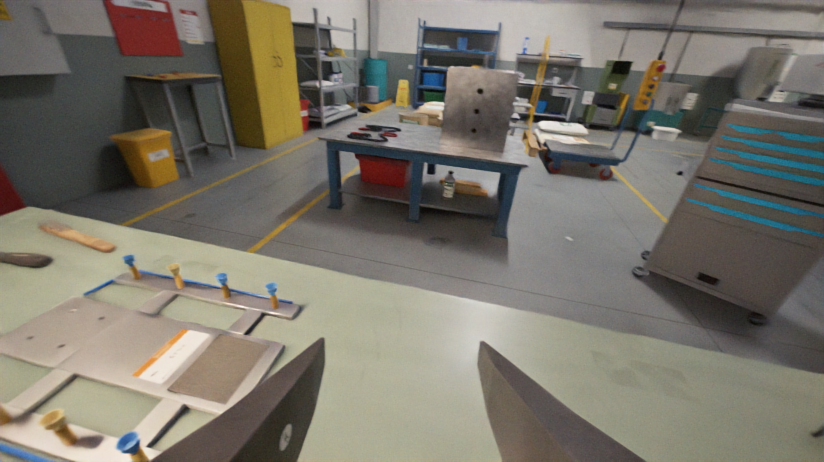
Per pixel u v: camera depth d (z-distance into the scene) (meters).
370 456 0.386
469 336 0.561
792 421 0.461
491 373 0.094
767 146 1.608
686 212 1.873
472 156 2.273
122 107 2.822
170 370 0.456
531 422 0.073
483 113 2.319
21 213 0.823
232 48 3.608
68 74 2.426
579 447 0.063
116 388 0.439
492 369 0.094
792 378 0.527
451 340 0.550
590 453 0.061
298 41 5.111
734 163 1.710
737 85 6.166
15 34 2.016
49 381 0.431
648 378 0.509
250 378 0.454
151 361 0.467
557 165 3.972
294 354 0.505
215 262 0.697
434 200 2.651
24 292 0.583
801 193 1.583
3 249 0.689
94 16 2.519
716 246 1.832
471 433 0.417
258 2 3.552
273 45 3.906
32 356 0.462
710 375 0.522
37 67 2.138
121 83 2.782
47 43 2.165
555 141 4.317
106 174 2.791
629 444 0.418
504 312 0.619
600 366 0.523
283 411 0.075
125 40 2.742
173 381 0.443
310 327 0.555
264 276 0.667
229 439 0.061
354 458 0.383
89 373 0.445
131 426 0.398
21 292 0.583
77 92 2.497
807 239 1.582
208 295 0.593
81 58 2.485
